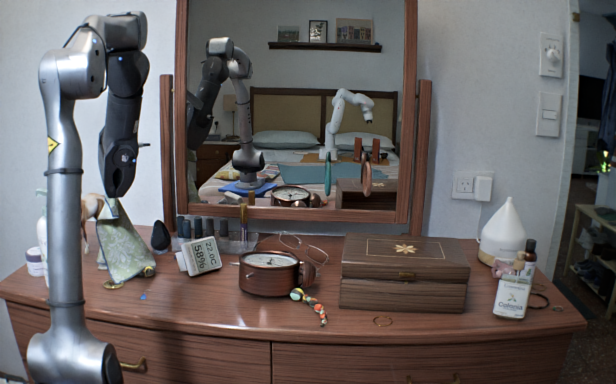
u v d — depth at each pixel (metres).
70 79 0.468
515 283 0.721
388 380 0.763
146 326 0.749
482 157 1.133
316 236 1.175
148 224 1.231
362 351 0.751
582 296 2.390
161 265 0.961
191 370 0.784
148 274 0.886
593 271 2.429
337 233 1.202
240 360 0.770
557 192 1.140
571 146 1.103
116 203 0.838
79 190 0.487
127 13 0.649
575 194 4.906
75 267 0.472
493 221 0.983
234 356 0.769
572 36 1.034
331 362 0.760
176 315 0.759
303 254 1.056
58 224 0.463
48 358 0.443
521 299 0.720
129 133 0.769
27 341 0.807
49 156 0.472
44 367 0.439
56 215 0.463
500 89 1.090
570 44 1.040
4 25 1.121
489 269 0.965
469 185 1.144
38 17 1.113
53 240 0.461
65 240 0.465
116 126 0.751
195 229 1.062
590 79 5.696
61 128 0.471
